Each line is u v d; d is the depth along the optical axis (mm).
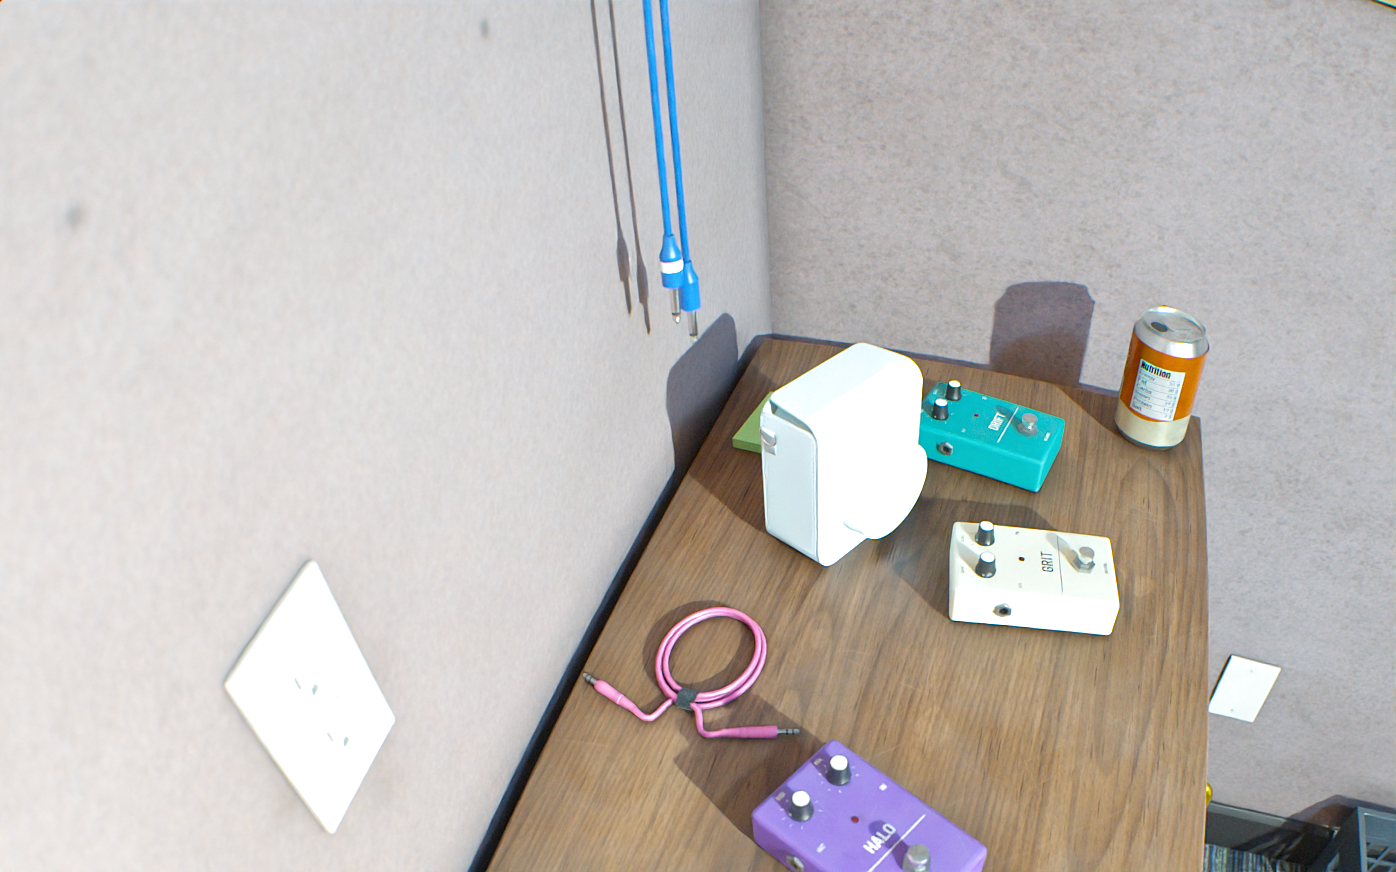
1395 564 973
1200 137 668
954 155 756
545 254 498
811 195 828
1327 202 672
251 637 355
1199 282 790
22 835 249
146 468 272
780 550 734
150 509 280
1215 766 1361
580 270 544
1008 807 608
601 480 665
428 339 419
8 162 163
